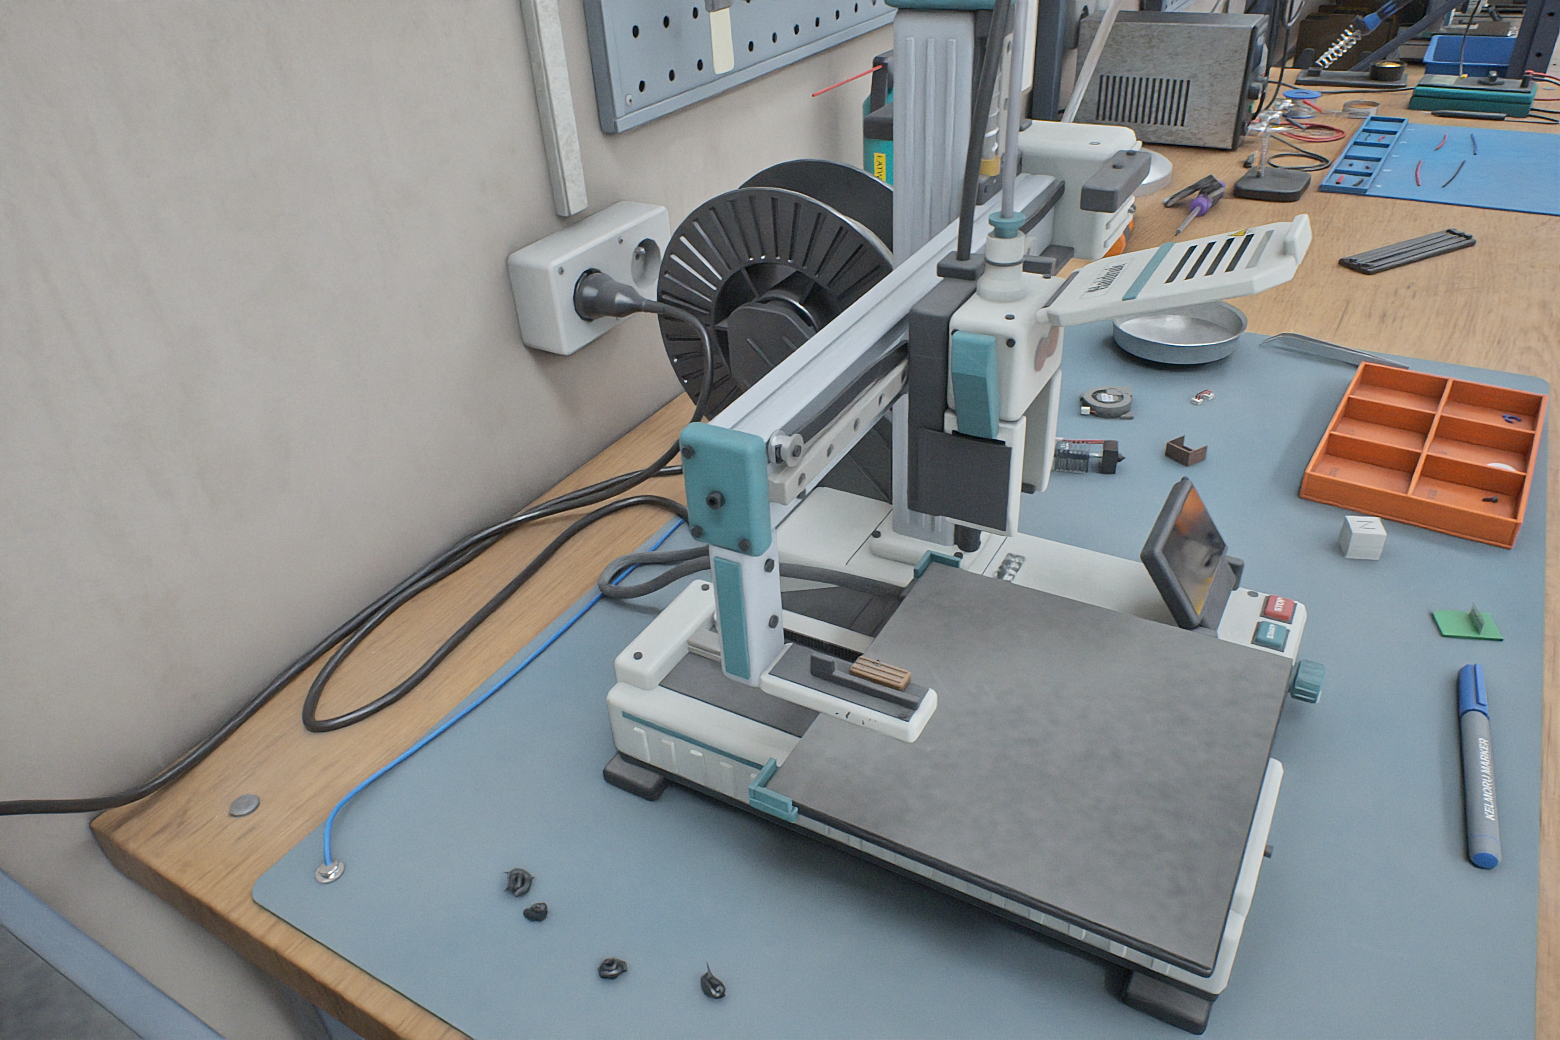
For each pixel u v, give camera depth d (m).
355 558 0.705
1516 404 0.842
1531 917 0.485
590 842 0.551
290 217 0.606
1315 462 0.775
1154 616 0.593
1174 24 1.434
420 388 0.717
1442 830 0.527
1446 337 0.974
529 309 0.766
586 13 0.760
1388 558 0.708
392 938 0.511
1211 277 0.331
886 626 0.546
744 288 0.758
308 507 0.664
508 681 0.658
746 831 0.551
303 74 0.592
